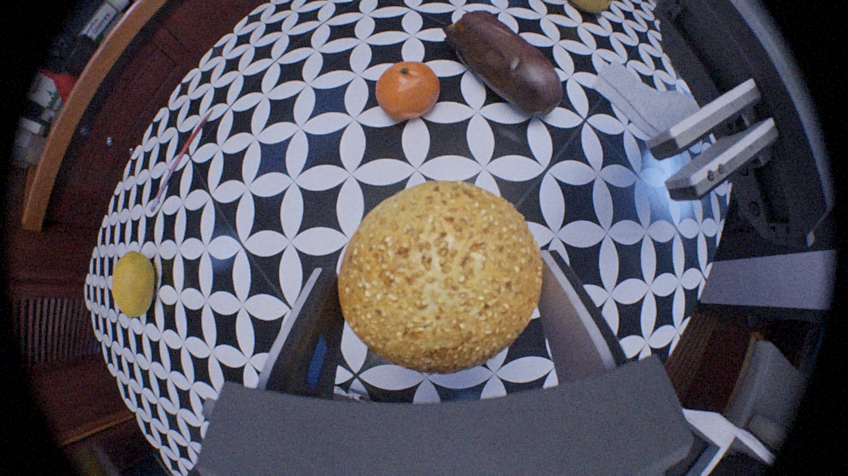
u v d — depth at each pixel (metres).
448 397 0.222
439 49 0.263
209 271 0.249
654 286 0.219
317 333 0.079
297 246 0.245
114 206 0.280
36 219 0.188
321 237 0.245
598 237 0.230
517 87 0.206
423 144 0.249
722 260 0.626
